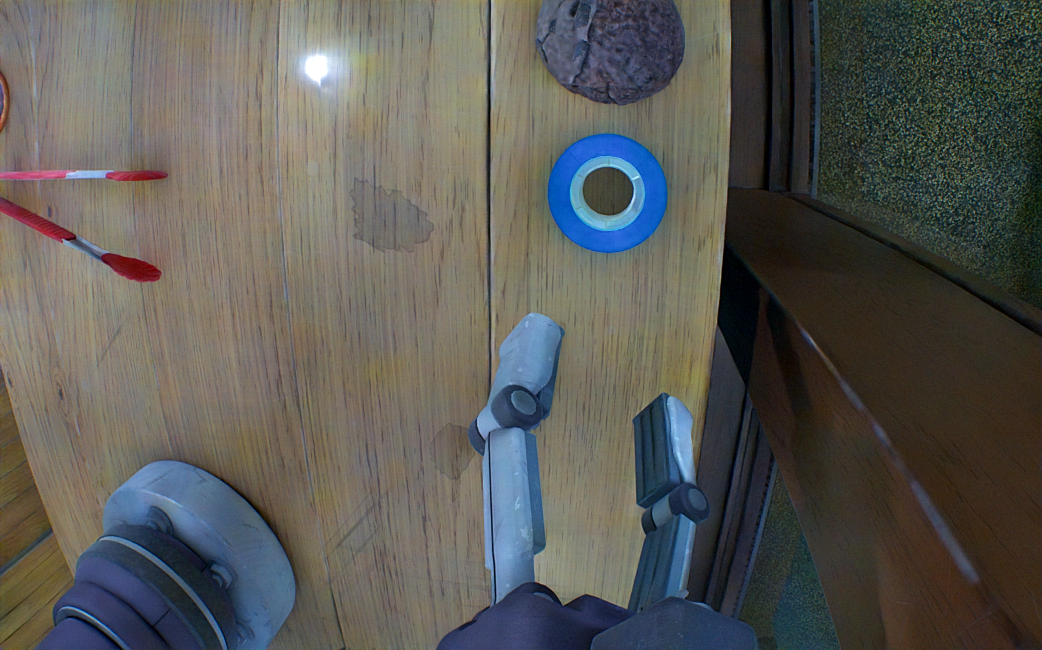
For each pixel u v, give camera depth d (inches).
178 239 14.30
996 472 5.81
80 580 12.67
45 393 17.24
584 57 10.77
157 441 16.57
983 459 6.14
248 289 14.37
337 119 12.73
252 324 14.65
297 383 14.97
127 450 17.02
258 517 16.37
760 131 39.29
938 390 8.26
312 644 18.18
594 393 13.72
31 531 64.23
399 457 15.09
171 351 15.40
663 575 5.50
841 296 13.59
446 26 11.75
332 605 17.31
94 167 14.12
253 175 13.44
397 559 16.18
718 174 11.83
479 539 15.49
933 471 6.06
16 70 13.60
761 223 24.52
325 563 16.80
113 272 15.01
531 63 11.75
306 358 14.67
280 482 16.06
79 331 15.96
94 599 11.69
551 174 11.66
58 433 17.70
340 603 17.20
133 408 16.38
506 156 12.43
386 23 11.90
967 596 4.22
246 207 13.71
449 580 16.11
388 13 11.83
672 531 6.00
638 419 7.70
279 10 12.17
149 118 13.40
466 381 14.14
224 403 15.58
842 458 8.39
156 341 15.41
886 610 5.89
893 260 18.39
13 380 17.53
